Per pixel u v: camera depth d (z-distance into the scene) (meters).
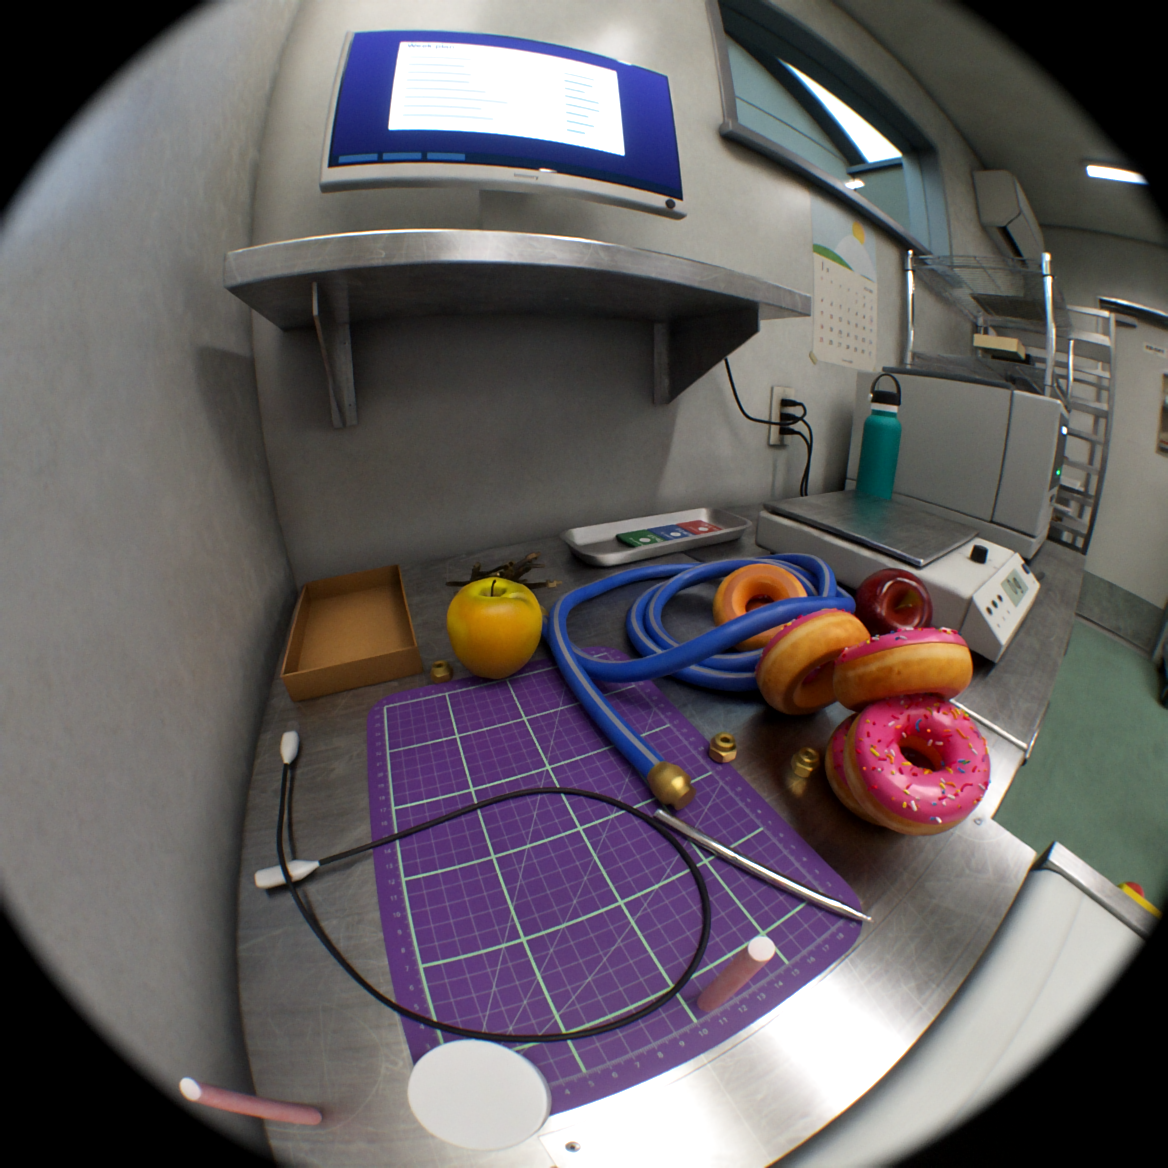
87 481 0.116
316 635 0.396
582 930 0.156
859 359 0.867
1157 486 0.994
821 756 0.249
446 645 0.390
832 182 0.617
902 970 0.108
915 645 0.183
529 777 0.247
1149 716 0.756
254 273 0.216
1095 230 0.767
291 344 0.418
